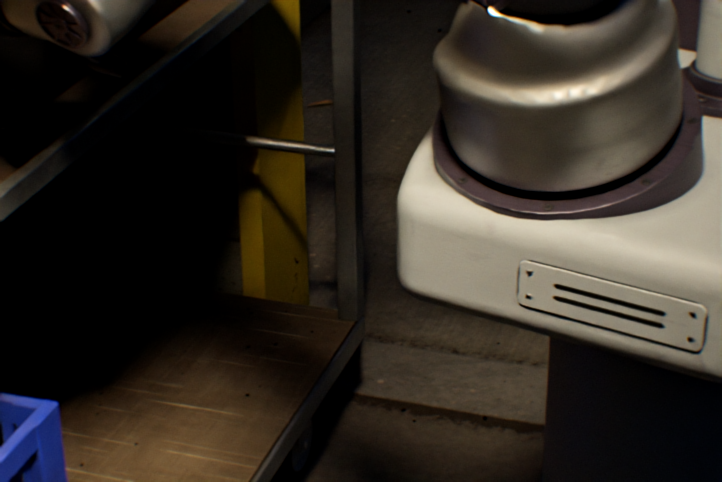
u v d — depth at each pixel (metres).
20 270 2.126
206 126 2.065
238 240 2.132
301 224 2.260
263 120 2.053
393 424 2.113
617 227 0.856
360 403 2.161
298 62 2.152
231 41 1.990
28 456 1.394
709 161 0.934
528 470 2.012
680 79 0.876
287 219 2.198
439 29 3.549
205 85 2.037
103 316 2.007
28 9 1.094
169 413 1.800
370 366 2.253
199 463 1.709
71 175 2.175
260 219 2.100
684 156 0.877
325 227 2.659
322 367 1.886
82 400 1.828
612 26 0.818
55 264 2.257
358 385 2.207
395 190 2.788
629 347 0.863
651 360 0.861
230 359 1.906
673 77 0.858
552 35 0.806
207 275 2.176
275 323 1.984
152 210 2.157
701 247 0.833
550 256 0.866
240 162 2.069
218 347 1.933
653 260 0.836
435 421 2.118
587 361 1.084
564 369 1.112
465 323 2.356
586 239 0.855
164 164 2.115
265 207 2.106
